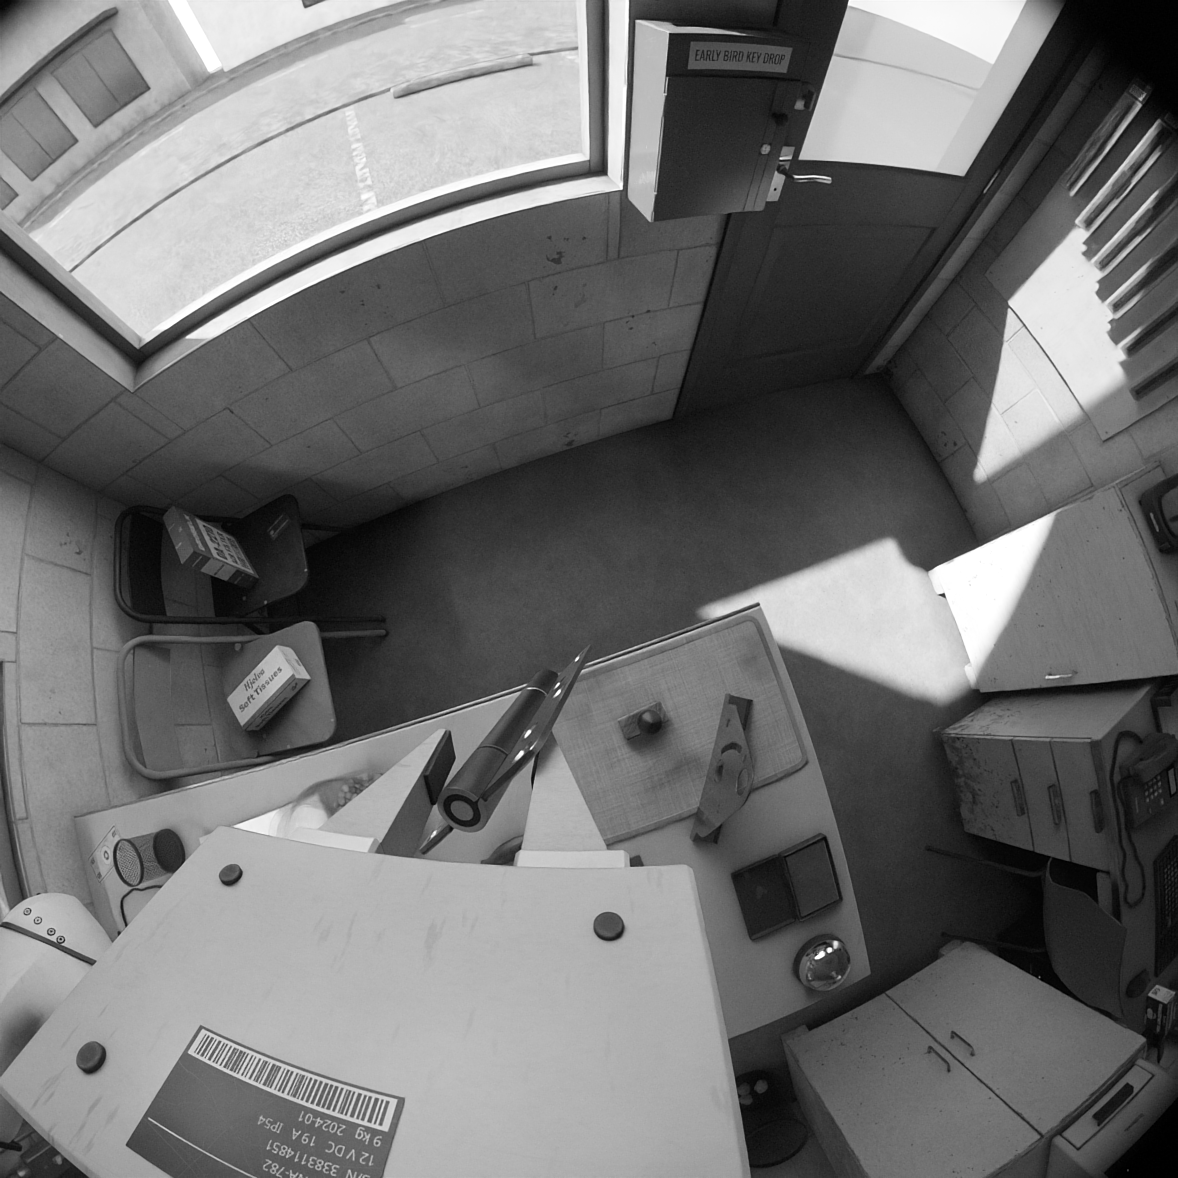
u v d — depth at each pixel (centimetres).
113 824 59.1
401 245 69.5
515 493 164.6
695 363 131.8
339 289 73.7
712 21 34.6
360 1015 5.6
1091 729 66.2
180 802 59.0
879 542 147.4
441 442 137.4
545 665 150.4
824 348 139.9
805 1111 92.2
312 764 58.4
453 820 16.5
